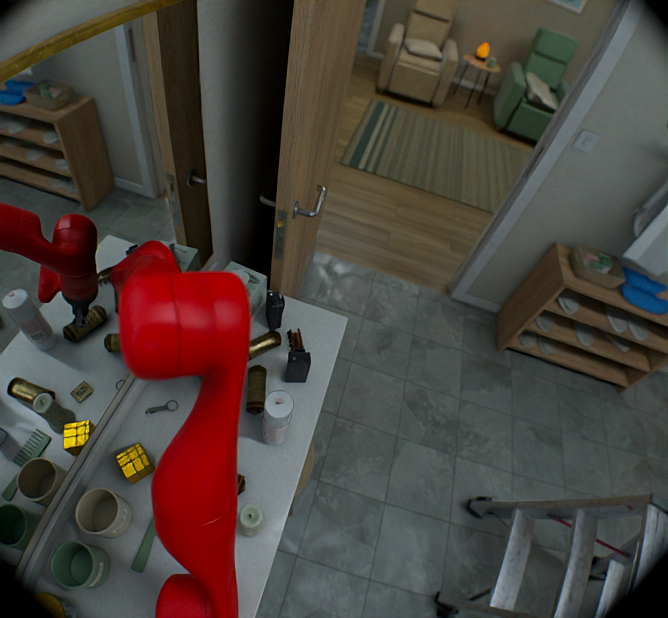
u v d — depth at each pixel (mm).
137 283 289
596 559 1405
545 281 1830
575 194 1645
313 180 1285
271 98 1159
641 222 1535
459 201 3029
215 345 301
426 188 3063
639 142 1389
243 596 676
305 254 1749
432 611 1295
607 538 1543
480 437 1789
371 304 2196
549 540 1517
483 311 2317
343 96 1507
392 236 2615
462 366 2033
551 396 2005
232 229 1210
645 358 1931
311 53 691
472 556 1442
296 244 1295
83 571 637
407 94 3995
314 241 2093
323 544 1397
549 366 2135
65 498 679
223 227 1128
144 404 881
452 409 1860
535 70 4007
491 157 3639
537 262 1979
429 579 1368
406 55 3811
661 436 1944
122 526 677
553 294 1716
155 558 688
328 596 1284
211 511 349
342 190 2851
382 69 3899
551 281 1771
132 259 557
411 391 1886
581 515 1102
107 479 762
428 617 1279
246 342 321
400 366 1966
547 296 1766
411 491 1580
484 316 2292
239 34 811
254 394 900
